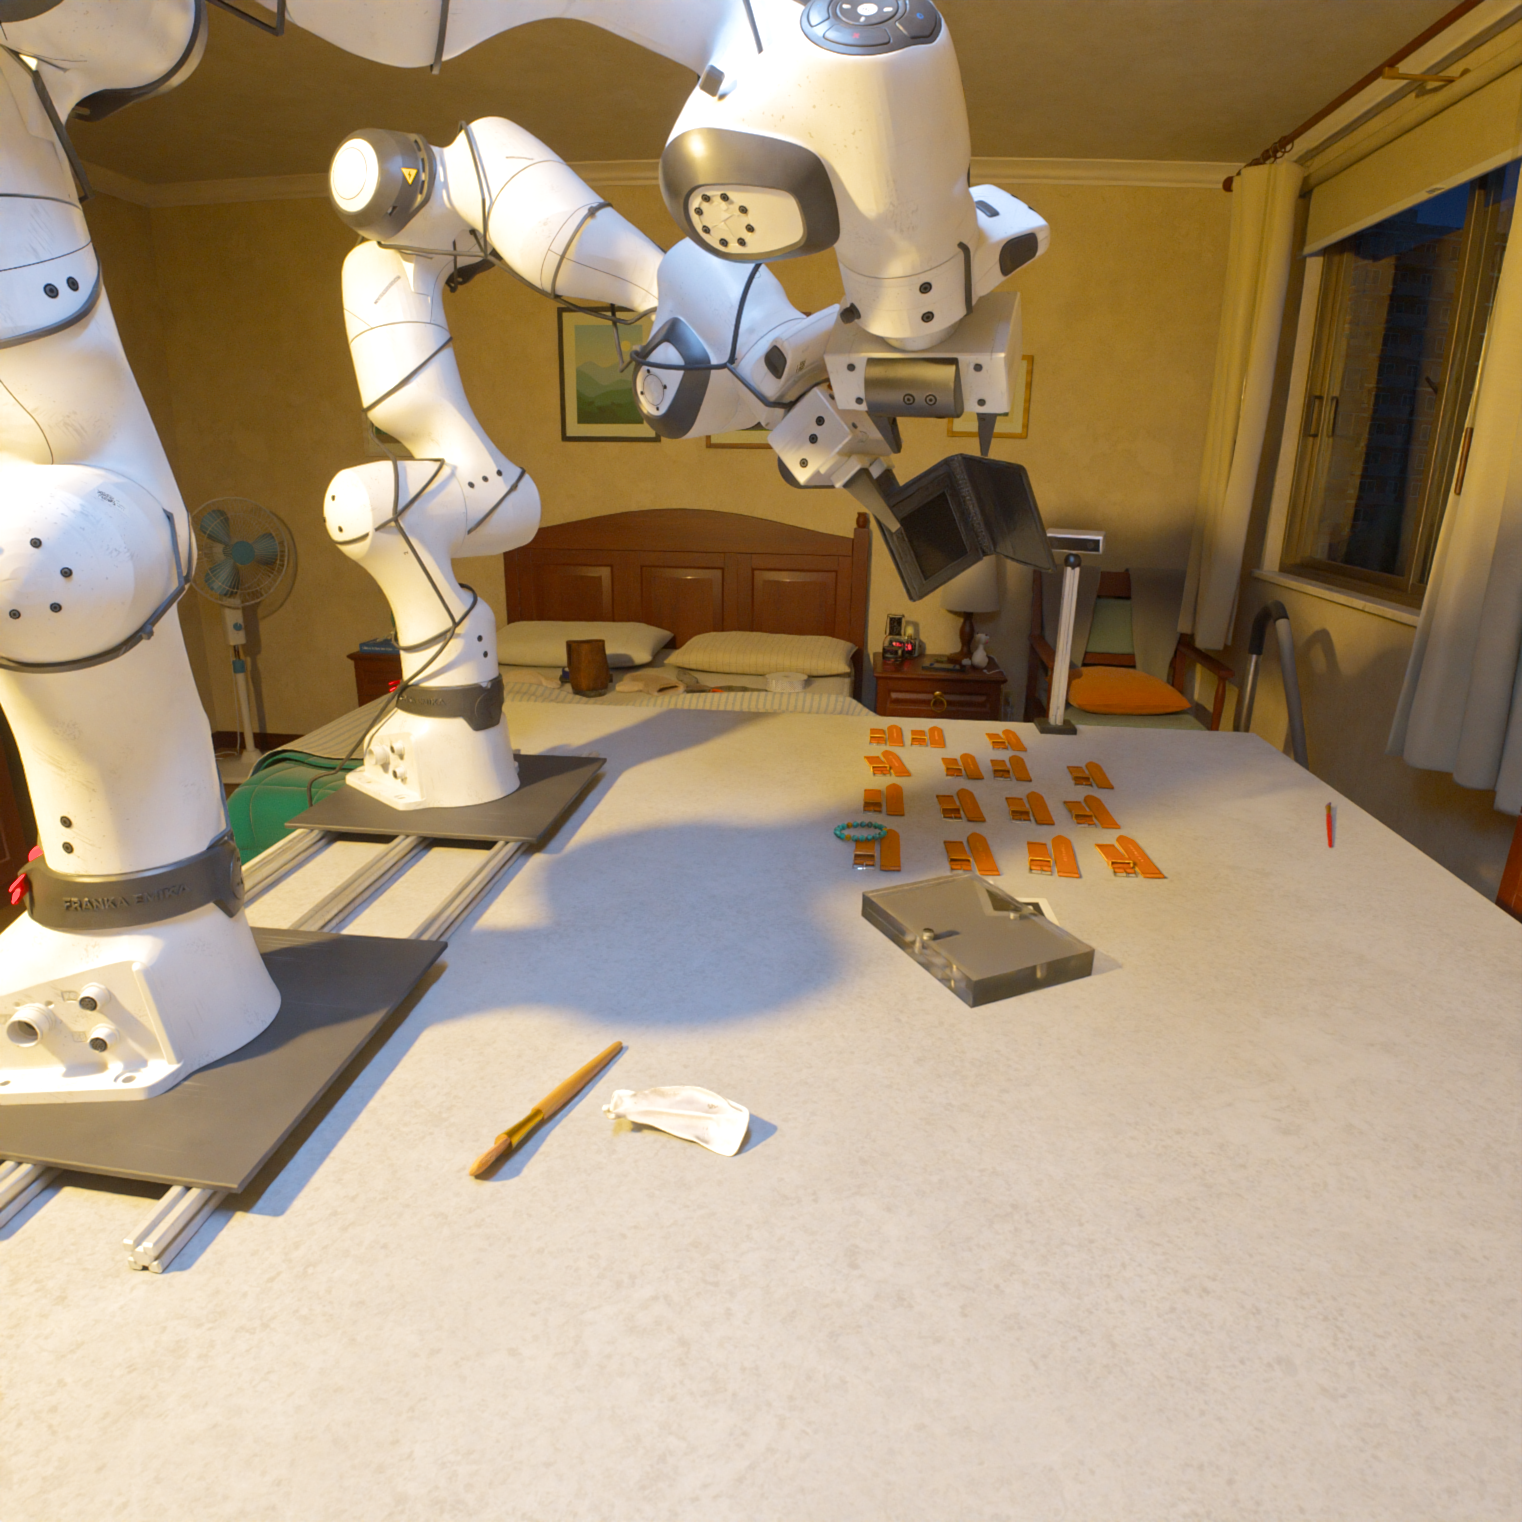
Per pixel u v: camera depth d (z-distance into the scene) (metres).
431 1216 0.533
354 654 3.638
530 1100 0.636
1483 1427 0.407
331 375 3.743
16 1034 0.568
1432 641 1.813
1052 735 1.534
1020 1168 0.580
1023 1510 0.379
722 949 0.842
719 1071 0.672
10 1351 0.431
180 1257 0.495
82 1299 0.464
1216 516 3.041
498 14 0.518
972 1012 0.750
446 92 2.696
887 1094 0.650
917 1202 0.552
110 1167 0.521
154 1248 0.478
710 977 0.796
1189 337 3.394
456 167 0.909
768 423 0.836
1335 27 2.114
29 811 3.459
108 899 0.573
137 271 3.580
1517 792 1.593
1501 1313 0.467
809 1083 0.661
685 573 3.791
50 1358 0.429
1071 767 1.360
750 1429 0.414
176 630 0.553
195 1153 0.537
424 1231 0.522
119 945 0.582
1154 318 3.387
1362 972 0.812
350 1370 0.435
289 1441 0.399
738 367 0.806
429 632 1.049
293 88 2.631
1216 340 3.387
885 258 0.542
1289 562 3.150
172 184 3.520
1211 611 3.059
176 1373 0.427
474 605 1.064
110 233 3.423
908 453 3.619
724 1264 0.506
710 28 0.557
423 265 1.000
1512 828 1.880
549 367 3.654
